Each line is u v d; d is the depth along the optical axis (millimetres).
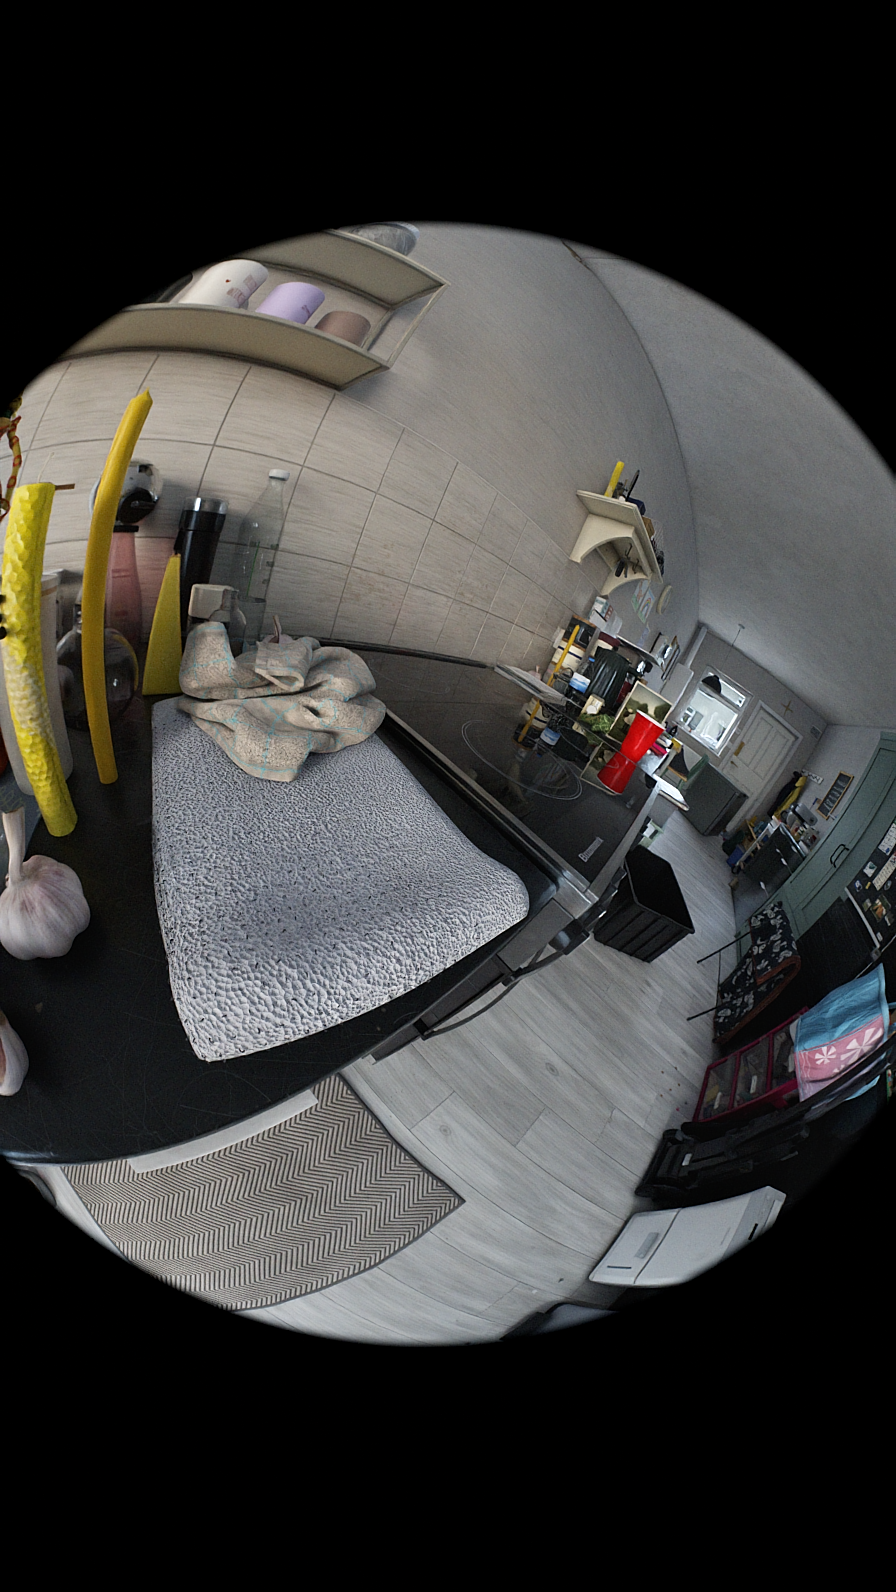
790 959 752
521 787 365
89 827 144
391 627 706
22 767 114
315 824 206
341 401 295
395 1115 631
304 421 296
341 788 244
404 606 689
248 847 169
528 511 702
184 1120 63
